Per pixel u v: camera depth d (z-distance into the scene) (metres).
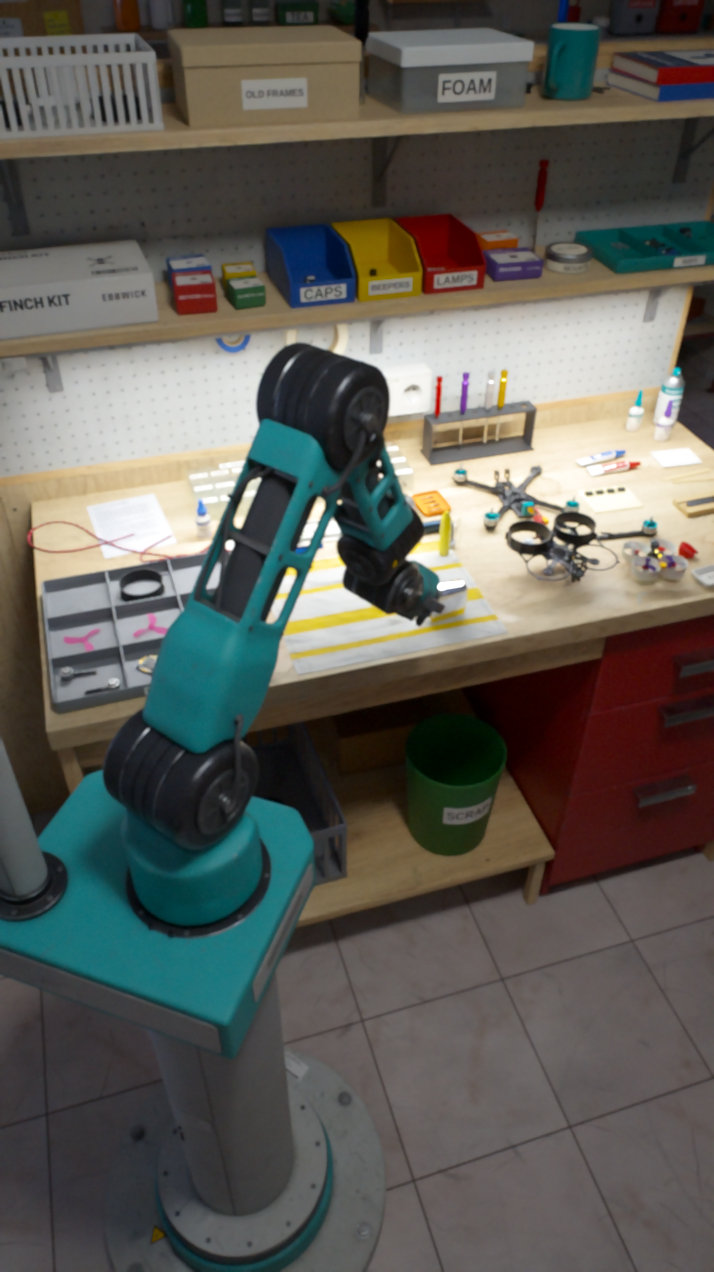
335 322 1.465
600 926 2.012
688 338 3.856
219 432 1.740
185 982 0.934
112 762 0.893
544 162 1.551
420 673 1.414
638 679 1.638
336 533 1.625
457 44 1.291
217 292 1.496
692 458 1.853
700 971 1.933
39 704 2.017
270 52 1.217
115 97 1.292
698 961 1.950
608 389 1.948
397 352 1.747
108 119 1.209
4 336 1.332
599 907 2.049
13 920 0.983
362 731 2.174
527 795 2.019
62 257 1.394
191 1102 1.193
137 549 1.597
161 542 1.614
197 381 1.664
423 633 1.430
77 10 2.950
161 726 0.880
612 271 1.592
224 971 0.944
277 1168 1.408
